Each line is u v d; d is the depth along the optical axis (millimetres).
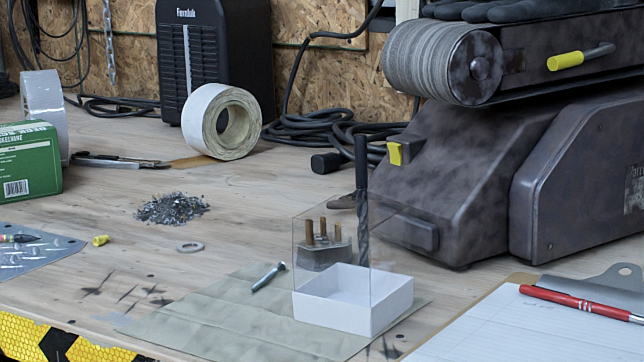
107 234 1229
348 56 1691
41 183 1379
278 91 1792
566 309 963
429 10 1080
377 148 1415
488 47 1024
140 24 1926
